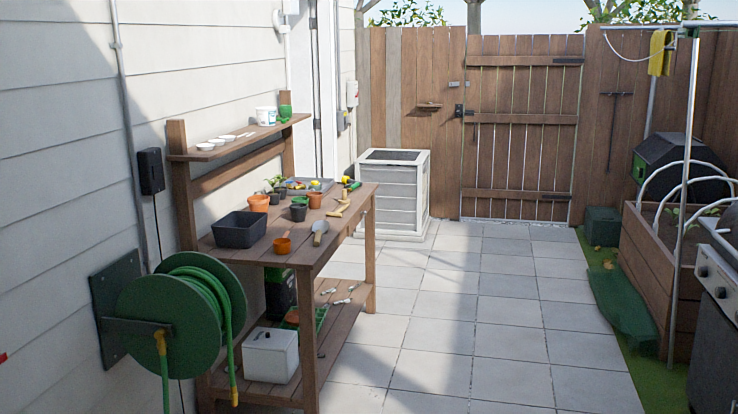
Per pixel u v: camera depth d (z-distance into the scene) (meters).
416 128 5.241
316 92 4.507
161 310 1.854
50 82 1.652
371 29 5.076
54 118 1.678
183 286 1.807
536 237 4.958
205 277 1.959
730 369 2.140
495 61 4.890
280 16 3.281
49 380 1.708
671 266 2.954
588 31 4.694
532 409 2.692
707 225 2.577
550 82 4.876
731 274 2.122
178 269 2.004
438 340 3.312
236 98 2.849
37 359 1.661
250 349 2.533
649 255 3.366
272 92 3.319
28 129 1.585
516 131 5.055
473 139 5.065
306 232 2.593
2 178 1.511
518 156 5.113
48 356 1.702
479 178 5.248
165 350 1.851
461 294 3.893
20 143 1.559
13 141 1.536
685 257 3.181
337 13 4.423
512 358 3.118
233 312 2.037
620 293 3.695
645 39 4.618
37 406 1.672
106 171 1.916
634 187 4.965
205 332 1.840
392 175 4.804
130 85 2.024
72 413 1.812
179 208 2.307
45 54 1.632
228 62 2.744
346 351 3.209
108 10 1.884
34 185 1.617
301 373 2.633
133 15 2.013
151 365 1.929
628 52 4.673
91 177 1.845
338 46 4.495
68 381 1.793
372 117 5.302
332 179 3.430
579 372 2.980
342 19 4.706
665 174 4.074
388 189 4.847
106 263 1.942
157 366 1.925
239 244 2.391
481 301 3.787
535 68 4.870
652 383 2.877
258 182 3.176
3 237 1.525
